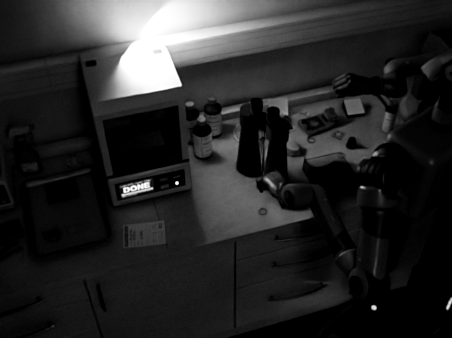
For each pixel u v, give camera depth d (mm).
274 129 2068
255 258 2274
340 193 2250
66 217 2165
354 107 2562
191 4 2169
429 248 1754
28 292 1966
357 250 1613
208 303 2391
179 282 2229
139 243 2086
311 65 2545
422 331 1949
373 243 1568
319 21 2323
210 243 2087
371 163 1566
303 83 2602
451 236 1655
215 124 2409
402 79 2008
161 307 2308
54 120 2335
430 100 2509
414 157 1559
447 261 1715
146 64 2025
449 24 2626
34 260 2038
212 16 2230
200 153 2347
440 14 2489
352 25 2386
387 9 2385
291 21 2287
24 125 2183
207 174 2321
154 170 2130
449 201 1600
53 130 2367
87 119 2380
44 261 2035
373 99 2641
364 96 2656
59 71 2123
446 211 1626
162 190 2205
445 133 1595
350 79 1976
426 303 1860
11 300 2003
